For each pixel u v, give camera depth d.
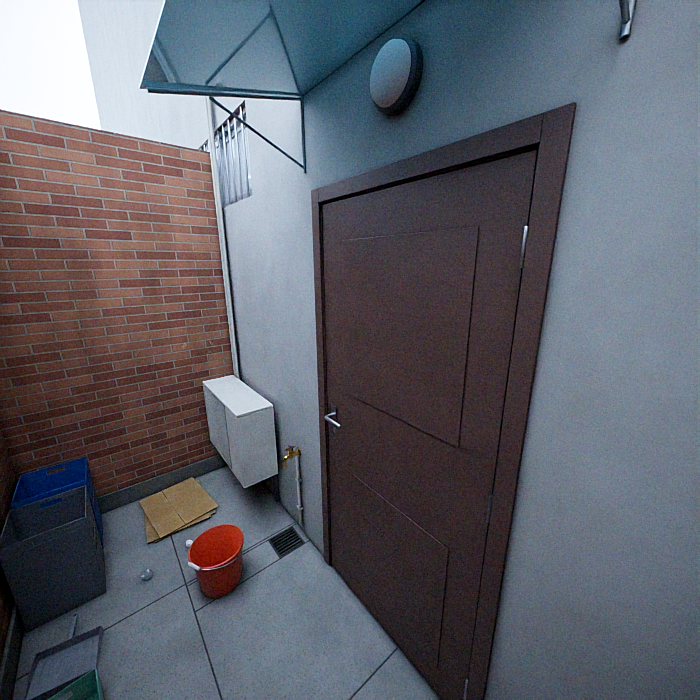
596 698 0.836
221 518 2.301
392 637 1.545
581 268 0.703
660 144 0.579
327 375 1.603
